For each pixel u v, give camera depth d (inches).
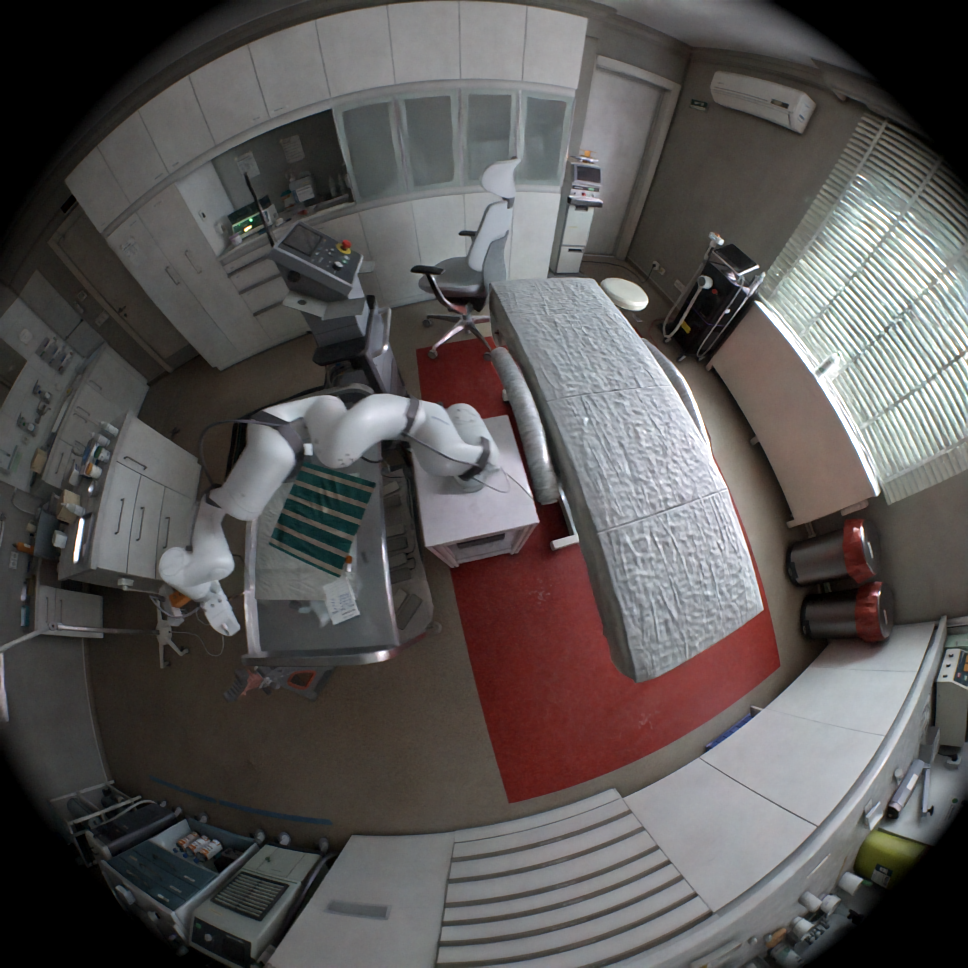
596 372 40.13
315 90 18.26
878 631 27.10
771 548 59.07
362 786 38.96
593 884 17.85
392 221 56.46
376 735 43.83
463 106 31.27
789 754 23.83
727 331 66.28
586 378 39.56
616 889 15.77
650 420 37.48
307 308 27.47
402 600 45.73
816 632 45.53
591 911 13.17
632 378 40.13
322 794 36.88
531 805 39.09
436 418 20.83
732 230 51.71
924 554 21.52
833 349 37.92
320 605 26.68
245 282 53.90
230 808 29.85
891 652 22.73
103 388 49.37
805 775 17.53
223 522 57.68
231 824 27.57
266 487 14.80
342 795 37.47
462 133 37.91
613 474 34.06
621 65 25.76
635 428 36.72
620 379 39.76
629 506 32.70
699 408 74.14
